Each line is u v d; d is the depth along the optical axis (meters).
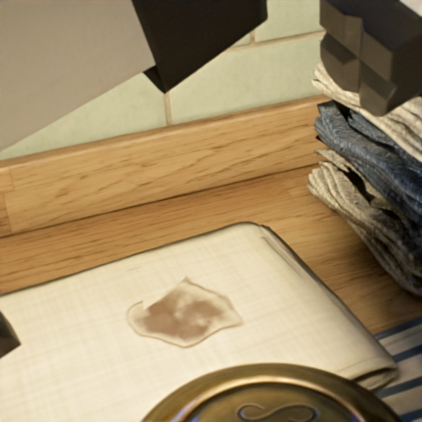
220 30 0.074
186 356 0.419
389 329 0.469
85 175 0.587
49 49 0.064
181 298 0.464
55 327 0.449
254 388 0.316
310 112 0.634
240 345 0.424
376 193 0.546
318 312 0.443
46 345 0.435
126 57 0.071
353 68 0.128
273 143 0.635
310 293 0.461
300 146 0.647
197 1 0.067
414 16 0.117
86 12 0.064
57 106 0.070
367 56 0.120
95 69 0.069
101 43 0.067
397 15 0.117
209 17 0.071
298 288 0.465
